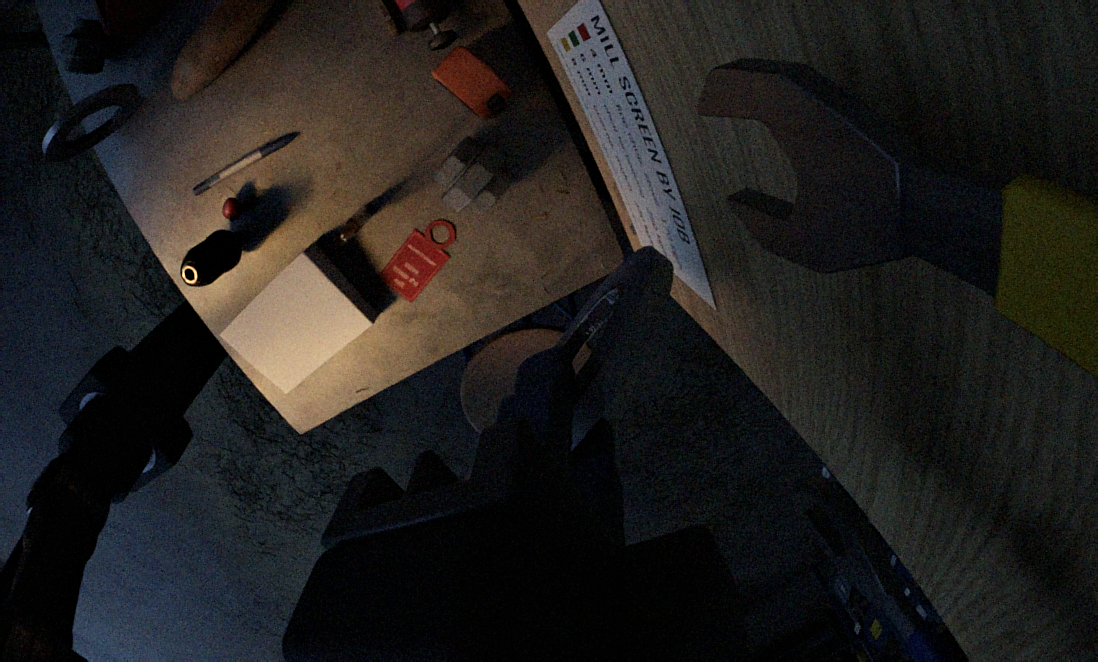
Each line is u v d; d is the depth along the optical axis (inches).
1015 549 2.86
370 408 61.65
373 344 20.51
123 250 42.69
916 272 3.61
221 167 15.09
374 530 2.88
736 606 3.32
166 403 22.92
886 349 4.72
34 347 43.97
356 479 3.59
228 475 63.40
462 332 21.01
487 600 1.99
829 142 2.04
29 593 6.40
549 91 16.40
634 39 7.14
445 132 16.53
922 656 2.80
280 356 18.40
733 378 70.31
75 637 95.03
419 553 2.41
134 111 12.44
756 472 84.21
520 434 3.01
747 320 9.50
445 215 18.22
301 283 16.85
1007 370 2.70
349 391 21.50
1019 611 2.73
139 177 14.09
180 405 25.74
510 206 18.52
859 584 4.07
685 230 10.53
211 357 30.59
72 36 7.96
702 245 10.05
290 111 14.76
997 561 3.20
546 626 2.19
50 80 27.27
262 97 14.16
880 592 3.54
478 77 13.33
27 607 5.90
